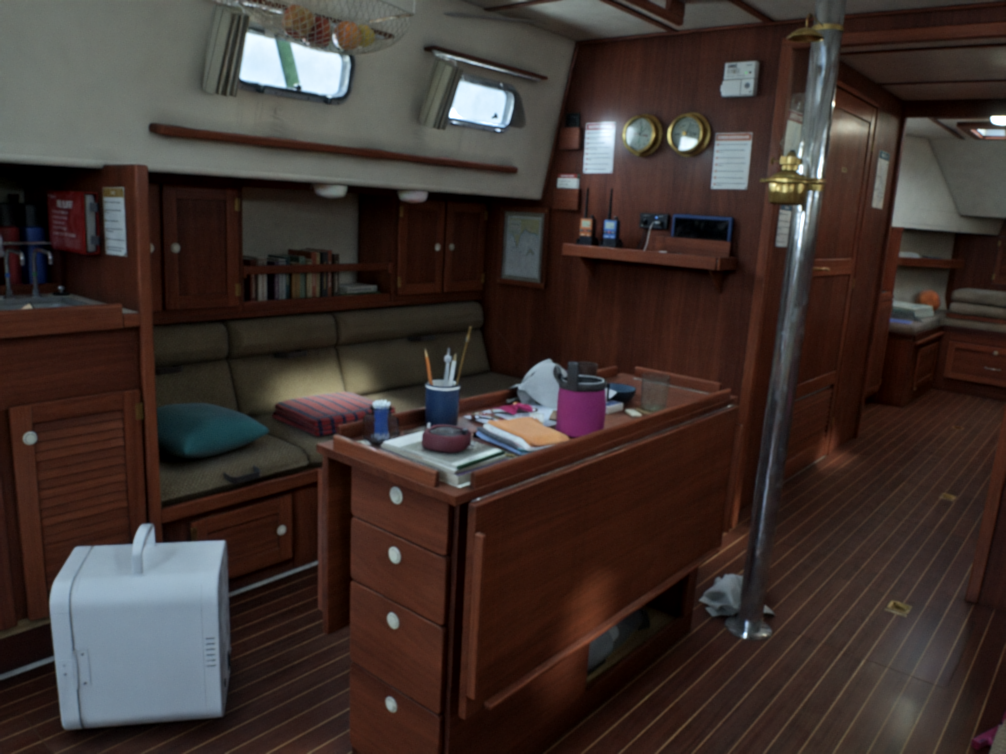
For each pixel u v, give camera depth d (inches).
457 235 142.58
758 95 111.64
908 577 108.36
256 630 86.13
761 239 113.79
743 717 75.46
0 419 70.71
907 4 95.21
